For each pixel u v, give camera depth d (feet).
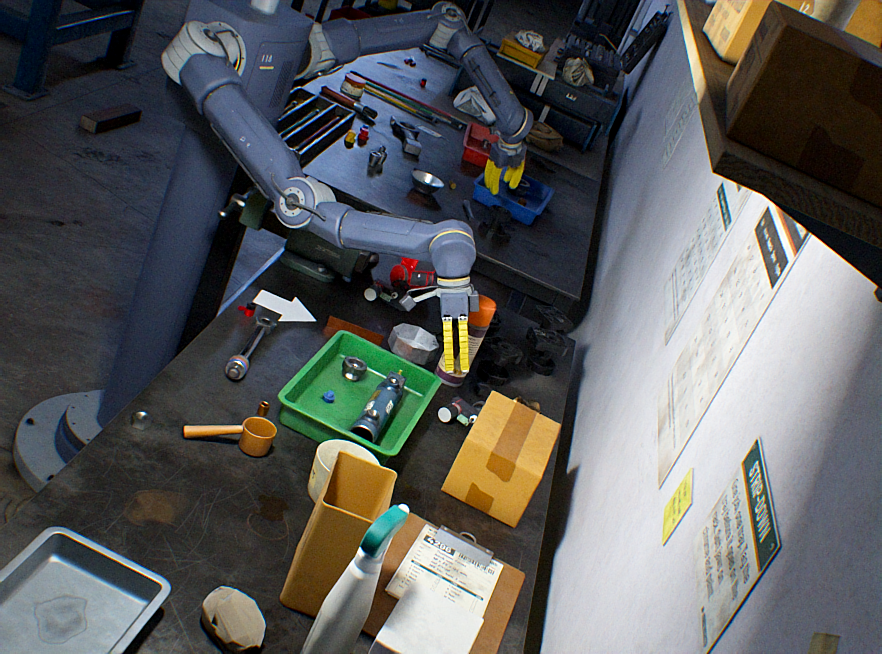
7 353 10.888
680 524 4.312
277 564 5.240
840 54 2.776
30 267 12.481
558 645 5.465
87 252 13.301
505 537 6.188
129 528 5.057
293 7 22.897
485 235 10.438
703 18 5.892
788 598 2.980
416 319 8.239
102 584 4.674
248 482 5.706
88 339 11.667
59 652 4.278
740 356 4.551
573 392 9.128
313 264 8.231
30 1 20.938
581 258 11.009
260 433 6.031
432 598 4.632
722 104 3.420
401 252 6.826
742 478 3.787
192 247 8.878
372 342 7.619
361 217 6.943
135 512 5.165
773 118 2.870
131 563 4.682
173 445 5.730
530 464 6.213
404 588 5.415
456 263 6.684
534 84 14.735
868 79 2.777
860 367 3.213
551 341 8.171
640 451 5.610
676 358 5.761
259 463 5.887
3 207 13.459
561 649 5.361
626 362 7.229
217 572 5.031
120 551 4.905
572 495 6.984
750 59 3.301
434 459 6.615
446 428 6.995
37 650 4.245
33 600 4.452
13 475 9.402
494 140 13.353
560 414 7.799
